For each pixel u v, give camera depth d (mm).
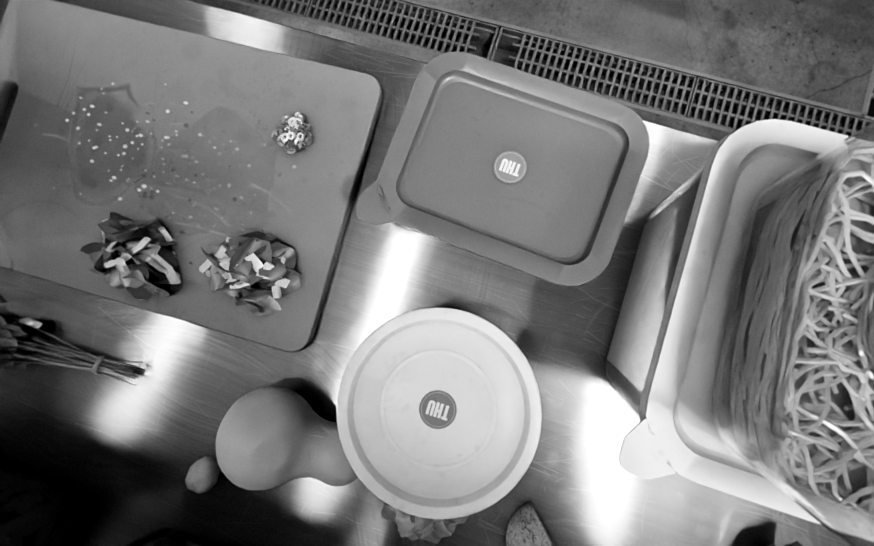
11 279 387
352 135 363
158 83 379
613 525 338
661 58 1225
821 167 196
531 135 294
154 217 361
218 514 358
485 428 256
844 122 1183
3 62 390
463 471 254
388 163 293
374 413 260
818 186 190
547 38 1253
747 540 331
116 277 339
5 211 378
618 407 345
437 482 255
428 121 300
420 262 365
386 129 376
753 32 1214
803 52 1200
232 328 356
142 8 401
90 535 364
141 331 375
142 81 380
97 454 369
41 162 380
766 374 188
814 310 183
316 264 356
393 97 378
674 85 1219
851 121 1195
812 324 180
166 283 360
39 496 345
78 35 388
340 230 358
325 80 369
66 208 374
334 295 367
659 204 356
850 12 1201
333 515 352
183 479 363
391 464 257
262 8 1317
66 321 380
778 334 185
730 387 216
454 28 1275
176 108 376
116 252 346
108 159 374
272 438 290
